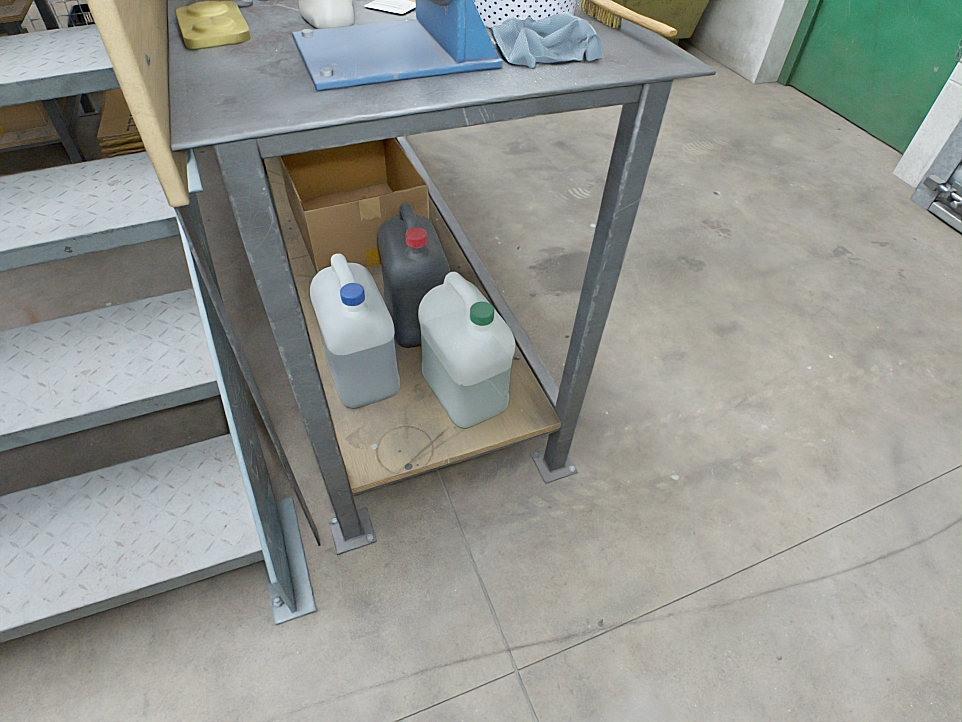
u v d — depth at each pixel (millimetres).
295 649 1035
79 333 1051
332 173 1612
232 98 536
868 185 2229
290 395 1423
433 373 1140
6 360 1001
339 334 999
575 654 1049
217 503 1029
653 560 1176
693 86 2785
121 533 982
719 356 1569
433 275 1134
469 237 1881
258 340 1542
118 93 2325
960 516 1262
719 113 2593
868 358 1587
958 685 1023
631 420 1413
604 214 804
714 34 2997
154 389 972
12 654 998
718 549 1196
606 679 1022
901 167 2264
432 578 1134
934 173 2061
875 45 2391
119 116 2188
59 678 978
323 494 1247
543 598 1116
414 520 1216
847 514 1259
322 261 1382
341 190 1662
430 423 1142
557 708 988
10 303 1602
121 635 1033
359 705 979
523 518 1228
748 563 1177
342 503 1060
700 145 2375
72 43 1083
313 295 1074
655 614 1102
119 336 1050
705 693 1010
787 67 2805
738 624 1093
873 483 1315
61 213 1003
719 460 1344
